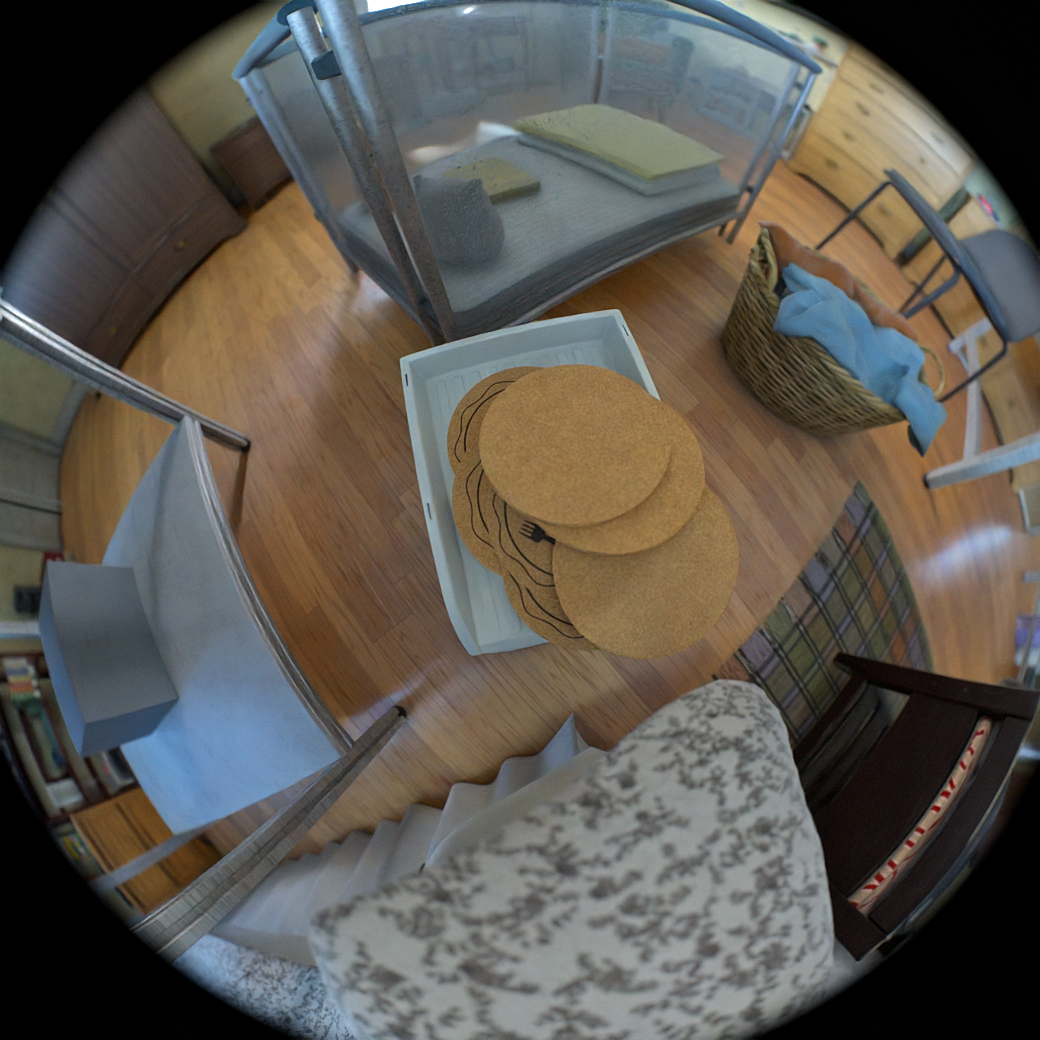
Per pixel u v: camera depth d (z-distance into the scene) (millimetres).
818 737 417
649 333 682
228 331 752
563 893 93
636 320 689
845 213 825
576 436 334
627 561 323
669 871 94
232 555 426
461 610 346
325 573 625
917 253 613
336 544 633
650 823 125
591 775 167
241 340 739
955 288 469
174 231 580
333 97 113
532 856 115
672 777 150
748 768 142
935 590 548
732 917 58
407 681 589
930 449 617
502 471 330
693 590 314
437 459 401
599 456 322
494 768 556
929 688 250
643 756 171
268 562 632
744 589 593
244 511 653
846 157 512
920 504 593
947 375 662
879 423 447
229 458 677
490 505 357
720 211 583
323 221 539
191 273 861
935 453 614
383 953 51
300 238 807
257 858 139
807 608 572
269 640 396
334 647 602
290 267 779
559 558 329
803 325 362
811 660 551
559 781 273
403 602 612
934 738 176
